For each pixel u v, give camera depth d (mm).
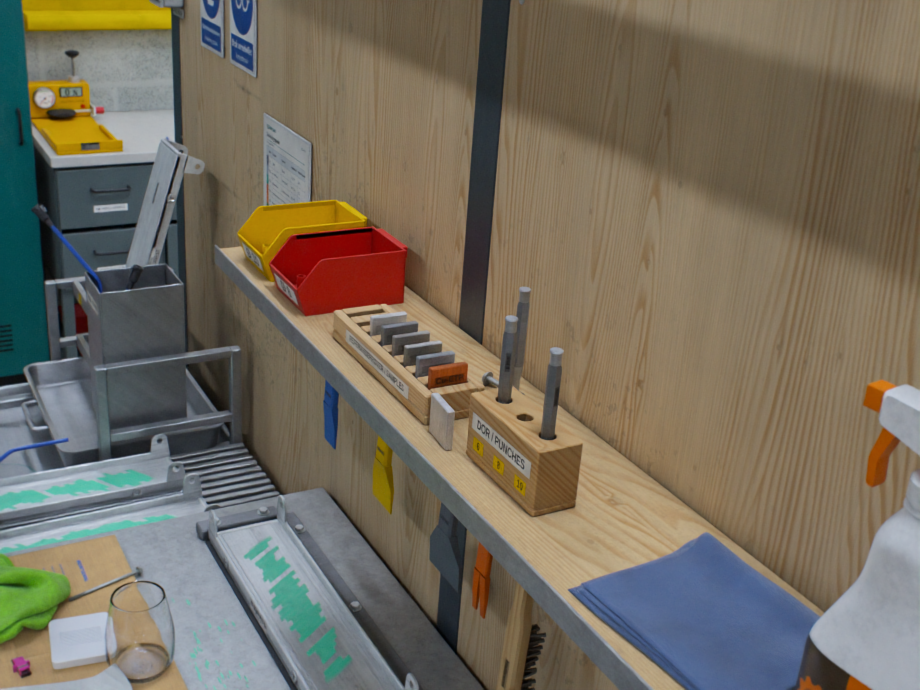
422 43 1486
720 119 1018
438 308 1547
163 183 2277
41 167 3971
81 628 1579
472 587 1429
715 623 947
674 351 1118
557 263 1278
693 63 1039
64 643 1549
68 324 4004
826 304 938
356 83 1681
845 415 936
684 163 1068
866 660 745
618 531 1075
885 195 871
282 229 1688
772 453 1017
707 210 1049
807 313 957
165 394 2253
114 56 4292
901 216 860
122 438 2201
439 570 1518
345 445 1912
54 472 2130
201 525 1828
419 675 1565
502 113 1337
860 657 748
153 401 2247
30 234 3903
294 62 1882
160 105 4442
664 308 1123
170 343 2218
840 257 918
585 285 1236
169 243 4044
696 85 1039
